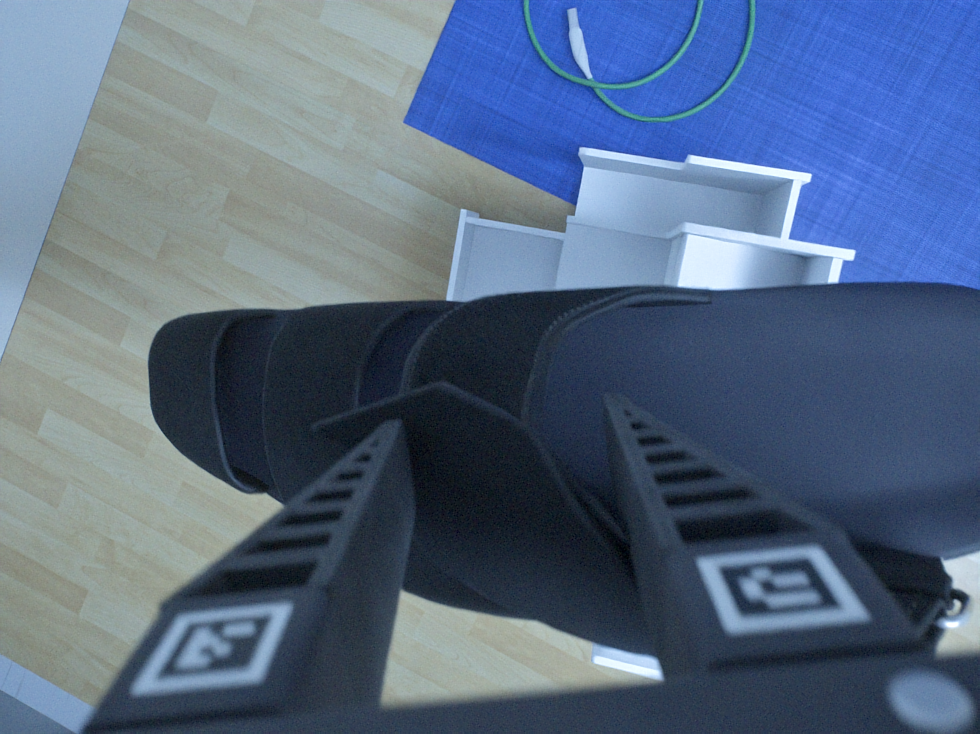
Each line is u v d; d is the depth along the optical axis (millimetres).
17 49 505
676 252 395
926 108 498
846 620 85
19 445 634
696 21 510
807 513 107
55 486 633
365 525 129
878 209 510
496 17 533
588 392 237
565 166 538
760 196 513
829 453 224
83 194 598
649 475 127
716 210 519
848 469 223
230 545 615
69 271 608
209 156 579
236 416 259
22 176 558
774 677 72
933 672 70
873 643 81
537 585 163
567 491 151
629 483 134
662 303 231
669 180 521
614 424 153
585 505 151
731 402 229
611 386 236
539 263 534
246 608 103
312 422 232
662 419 233
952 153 499
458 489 170
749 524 111
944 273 508
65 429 625
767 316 227
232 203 580
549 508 154
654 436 145
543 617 170
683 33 516
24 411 629
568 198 540
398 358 249
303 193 571
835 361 224
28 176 563
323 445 231
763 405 227
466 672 596
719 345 230
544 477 156
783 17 505
